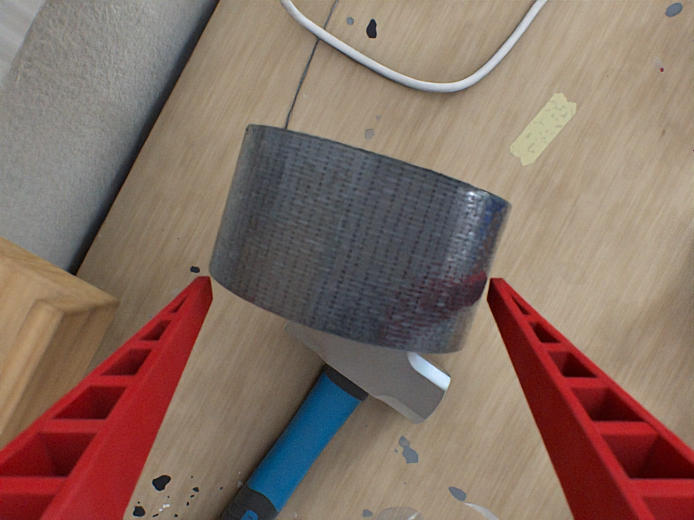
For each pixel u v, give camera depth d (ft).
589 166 1.043
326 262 0.404
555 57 1.044
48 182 0.888
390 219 0.399
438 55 1.050
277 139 0.426
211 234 1.060
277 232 0.418
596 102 1.042
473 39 1.048
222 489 1.059
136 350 0.377
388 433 1.051
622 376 1.041
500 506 1.046
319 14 1.055
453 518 1.048
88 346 0.443
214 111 1.060
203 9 1.084
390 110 1.052
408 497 1.050
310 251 0.406
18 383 0.373
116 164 1.066
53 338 0.377
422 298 0.420
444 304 0.435
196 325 0.453
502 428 1.046
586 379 0.344
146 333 0.396
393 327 0.416
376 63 1.035
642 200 1.040
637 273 1.040
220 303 1.059
